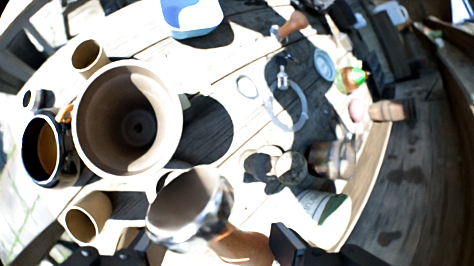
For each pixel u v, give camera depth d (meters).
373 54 0.583
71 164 0.118
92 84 0.102
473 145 0.112
